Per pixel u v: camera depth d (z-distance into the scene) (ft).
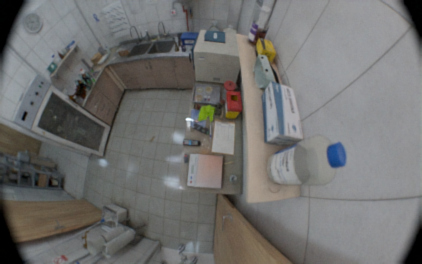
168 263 3.850
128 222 4.371
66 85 2.916
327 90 0.697
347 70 0.455
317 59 0.763
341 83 0.535
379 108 0.236
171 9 3.910
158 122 6.556
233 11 4.035
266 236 1.378
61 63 2.061
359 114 0.396
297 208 0.941
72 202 3.020
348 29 0.334
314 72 0.835
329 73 0.646
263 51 1.398
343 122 0.544
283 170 0.756
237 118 3.737
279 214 1.233
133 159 5.649
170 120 6.657
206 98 3.905
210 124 3.591
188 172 2.964
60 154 4.691
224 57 3.068
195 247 4.374
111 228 3.383
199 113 3.622
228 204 2.768
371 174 0.271
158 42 5.258
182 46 5.040
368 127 0.325
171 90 7.436
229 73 3.640
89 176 4.794
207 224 4.877
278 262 0.562
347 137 0.503
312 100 0.904
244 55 1.618
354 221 0.299
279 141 1.006
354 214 0.319
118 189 4.926
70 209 2.451
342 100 0.544
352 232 0.280
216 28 4.604
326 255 0.393
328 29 0.529
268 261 0.664
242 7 3.693
